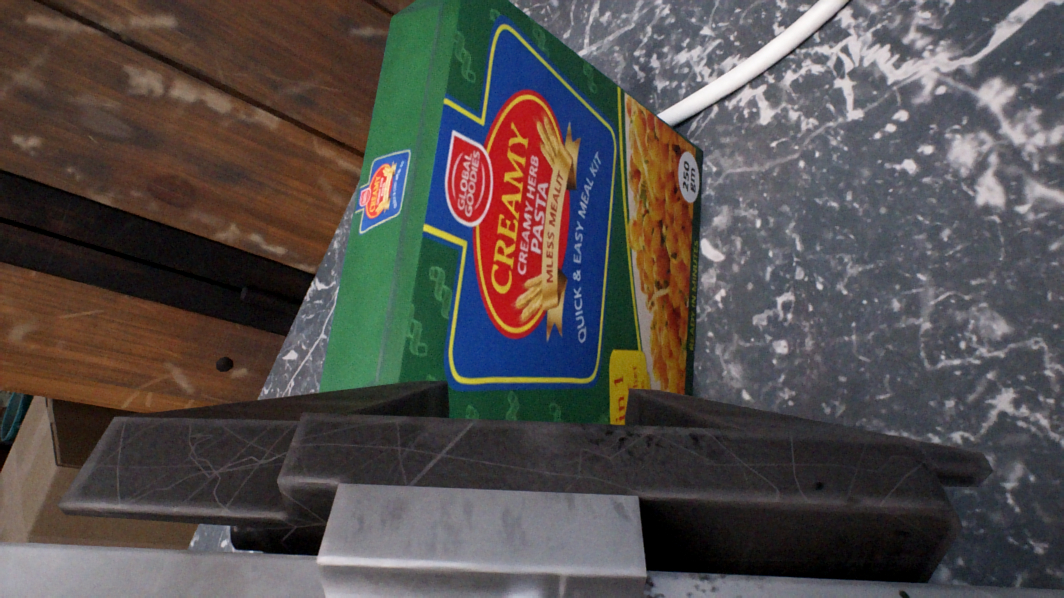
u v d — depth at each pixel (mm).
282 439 63
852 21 261
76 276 614
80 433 1901
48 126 571
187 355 693
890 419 214
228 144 653
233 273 691
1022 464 188
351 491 54
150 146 617
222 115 642
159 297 659
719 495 54
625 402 233
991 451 194
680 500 54
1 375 679
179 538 1987
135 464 61
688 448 57
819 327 237
